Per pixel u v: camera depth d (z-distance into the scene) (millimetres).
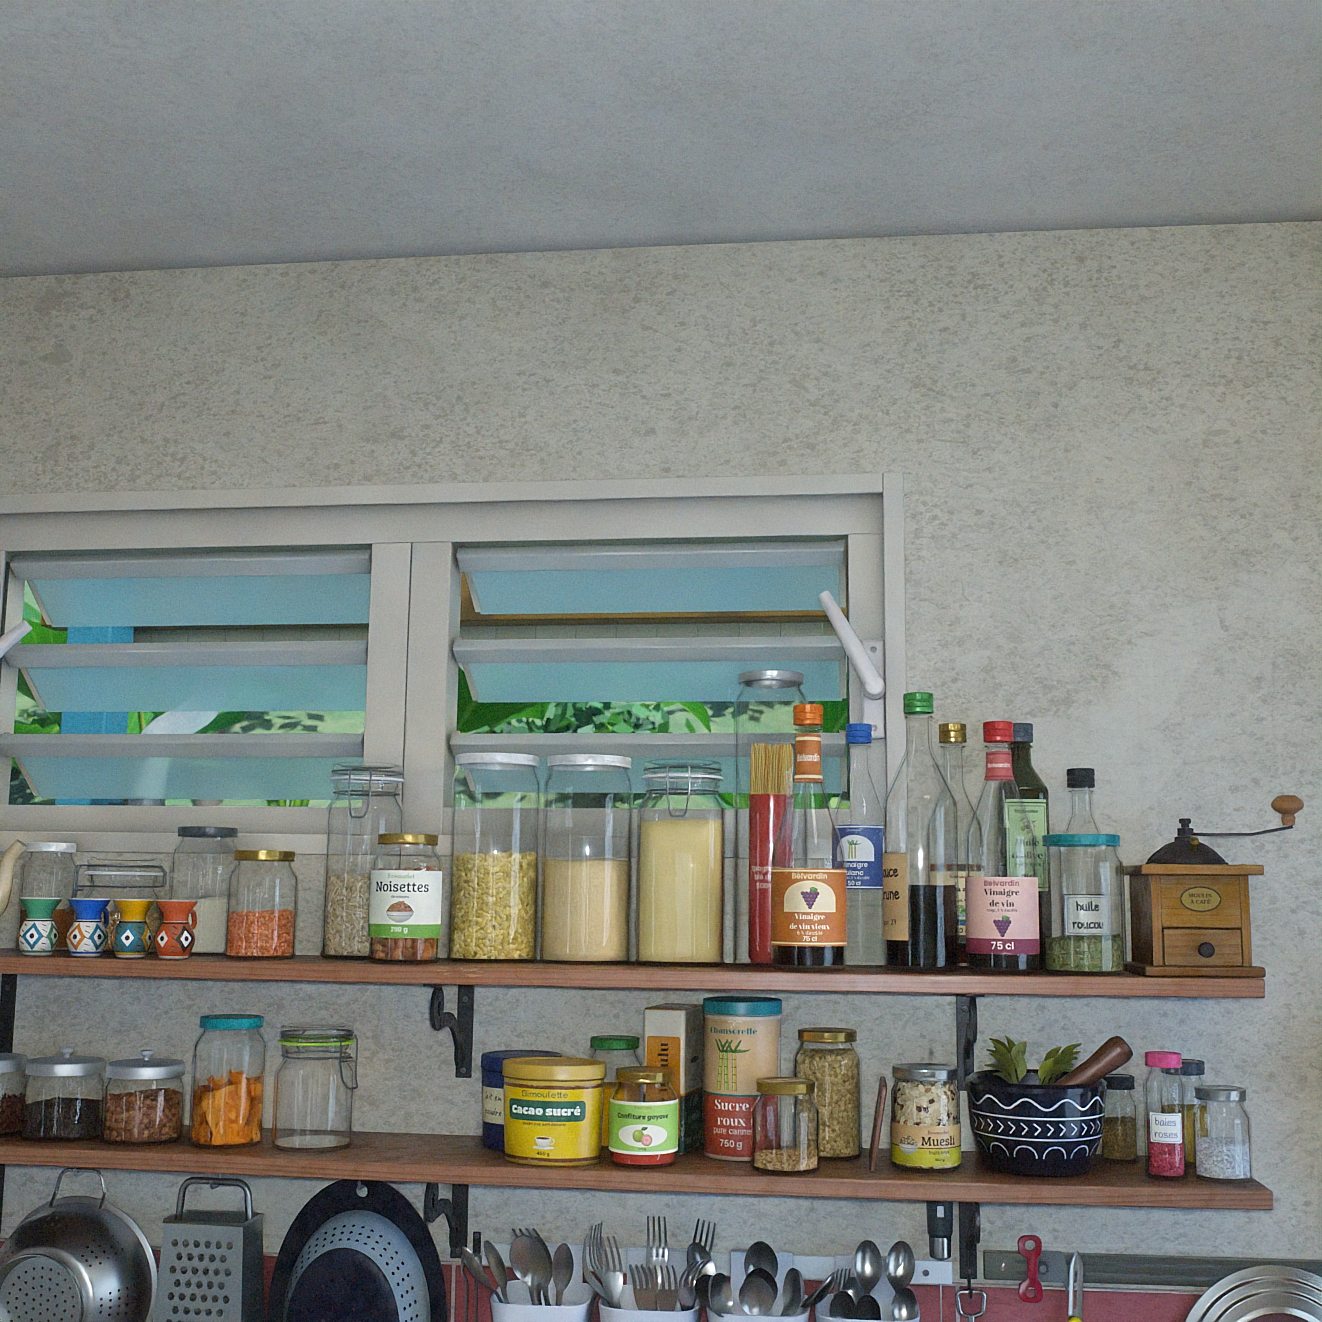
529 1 1401
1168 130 1623
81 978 1887
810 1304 1632
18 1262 1728
